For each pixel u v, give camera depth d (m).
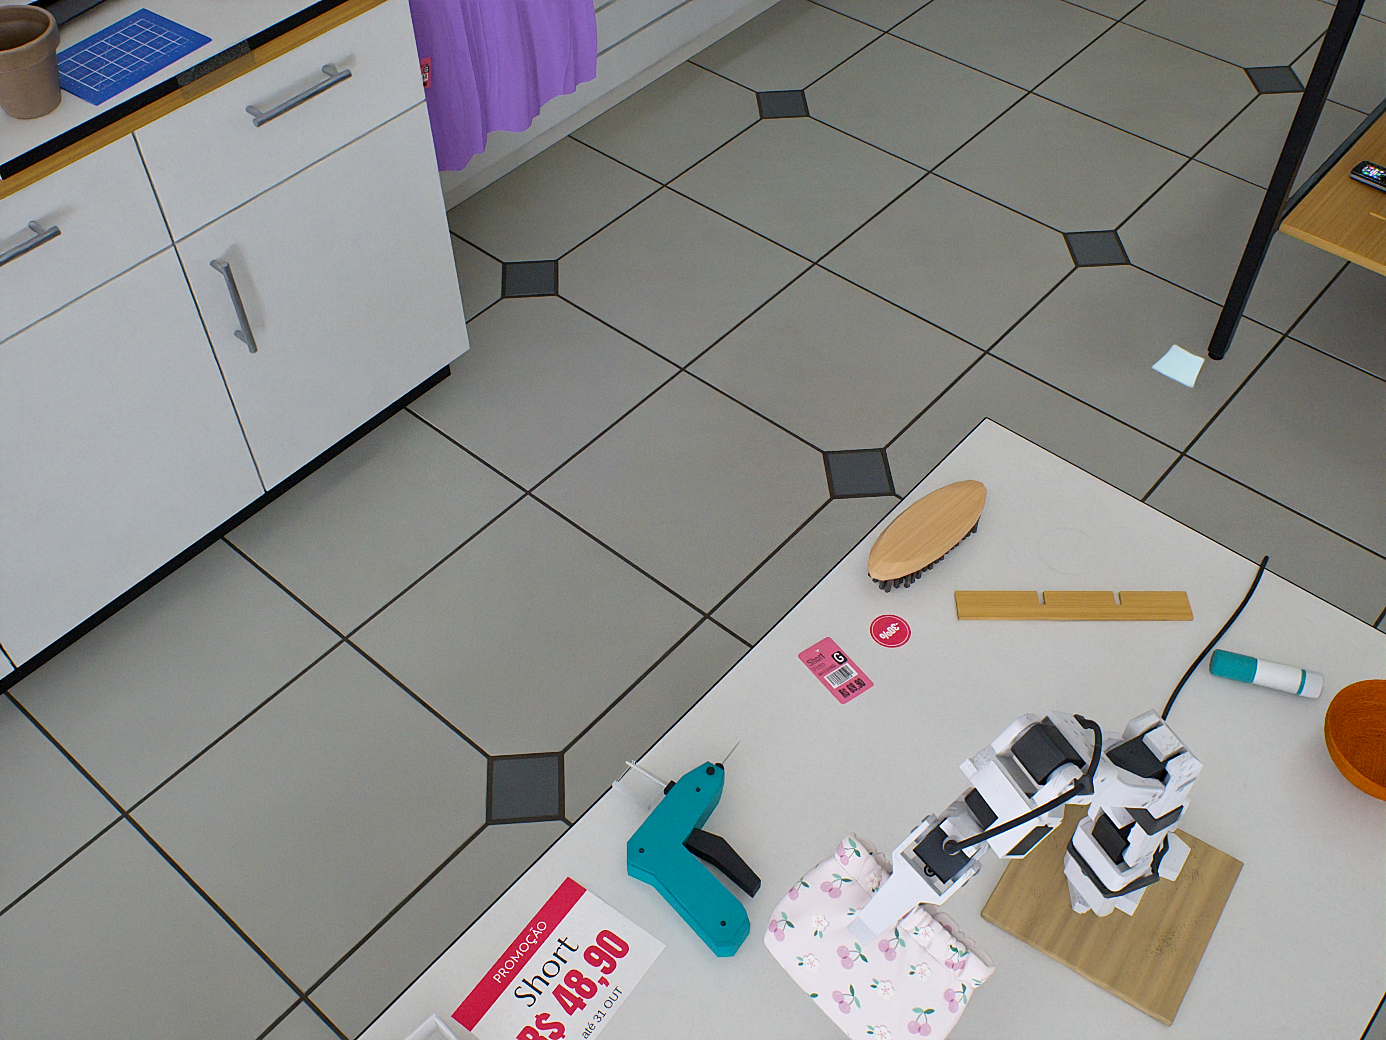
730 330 2.577
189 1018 1.734
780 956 0.907
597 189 2.870
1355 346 2.525
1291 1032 1.073
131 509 1.991
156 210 1.767
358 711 2.032
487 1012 1.090
